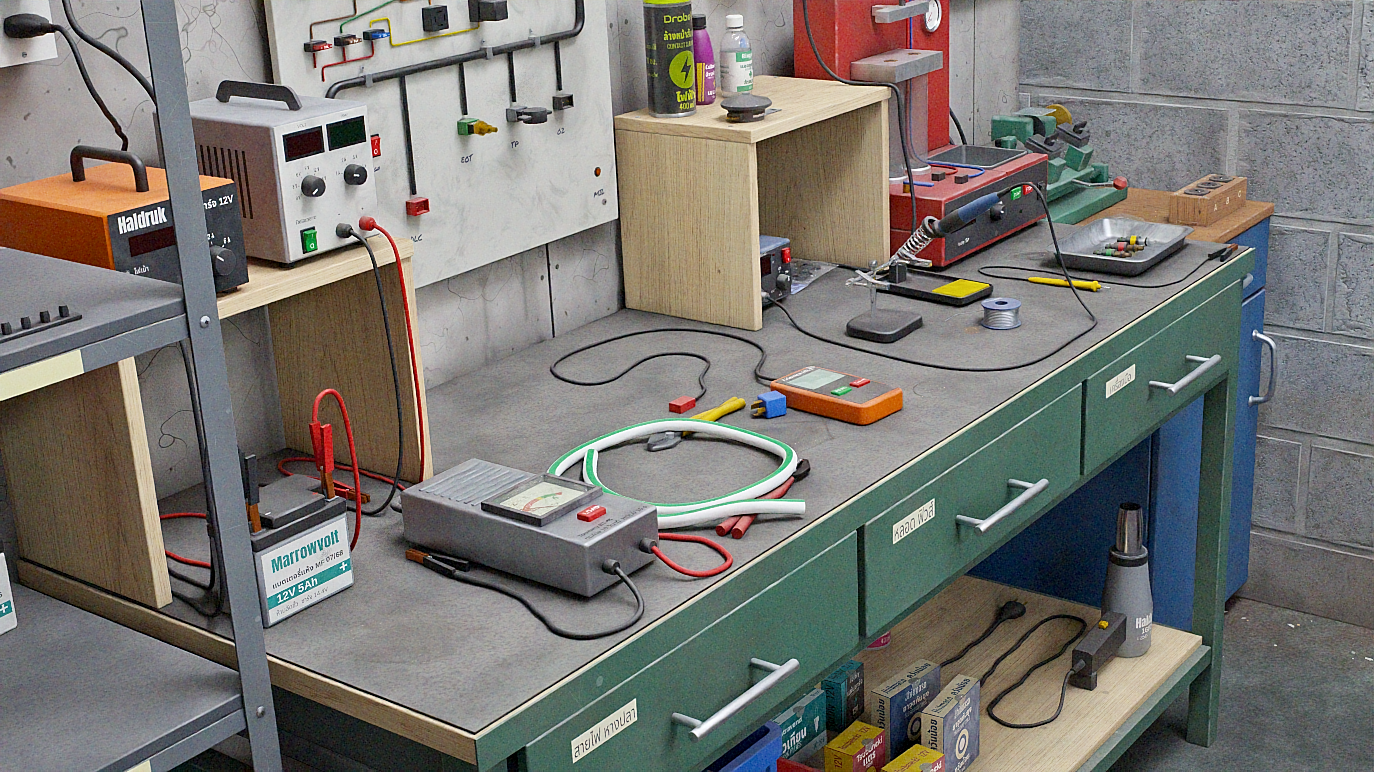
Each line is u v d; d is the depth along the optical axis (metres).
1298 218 3.235
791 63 2.862
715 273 2.482
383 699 1.550
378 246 1.892
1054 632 2.993
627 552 1.731
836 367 2.311
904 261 2.464
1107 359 2.375
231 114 1.824
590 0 2.407
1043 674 2.861
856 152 2.686
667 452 2.059
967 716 2.582
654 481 1.978
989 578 3.289
